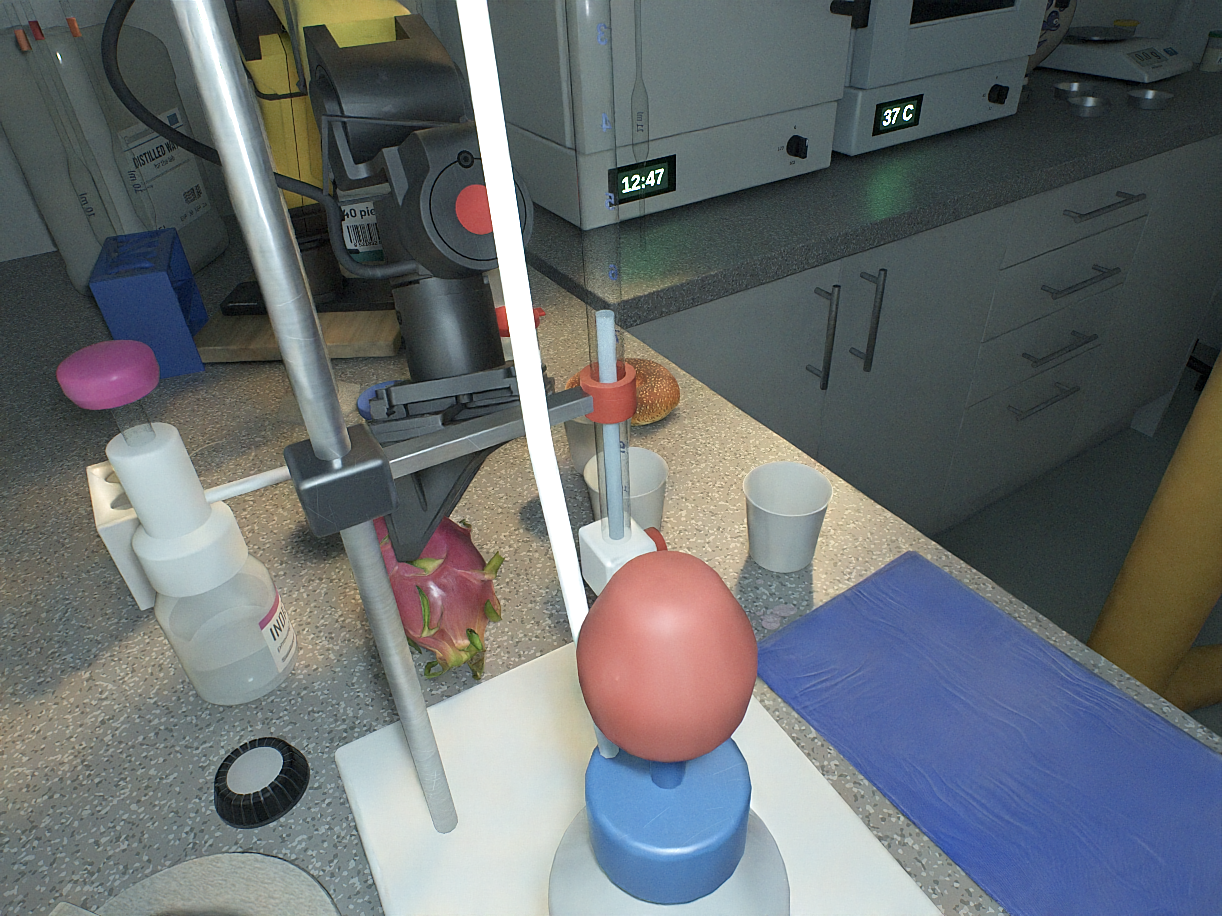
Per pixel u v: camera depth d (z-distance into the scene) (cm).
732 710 18.7
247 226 22.1
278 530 63.1
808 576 57.0
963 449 166.6
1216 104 155.7
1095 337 165.1
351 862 41.5
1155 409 219.8
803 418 131.6
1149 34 238.8
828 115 121.8
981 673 49.4
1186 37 241.4
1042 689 48.3
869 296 125.6
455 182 38.6
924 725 46.6
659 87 102.9
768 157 119.4
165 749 47.4
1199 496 67.7
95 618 56.1
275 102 67.4
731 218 115.0
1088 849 40.5
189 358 83.0
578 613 20.8
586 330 88.6
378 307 89.2
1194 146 158.1
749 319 113.5
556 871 26.5
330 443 26.4
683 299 99.7
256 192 21.6
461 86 45.6
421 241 39.7
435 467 46.0
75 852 42.5
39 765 46.8
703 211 117.7
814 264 109.5
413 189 39.8
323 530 26.9
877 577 56.1
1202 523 68.5
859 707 47.7
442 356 46.0
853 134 129.7
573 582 20.3
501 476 67.7
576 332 88.3
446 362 46.1
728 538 60.5
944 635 51.9
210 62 19.7
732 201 120.8
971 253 134.9
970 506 196.4
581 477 67.2
